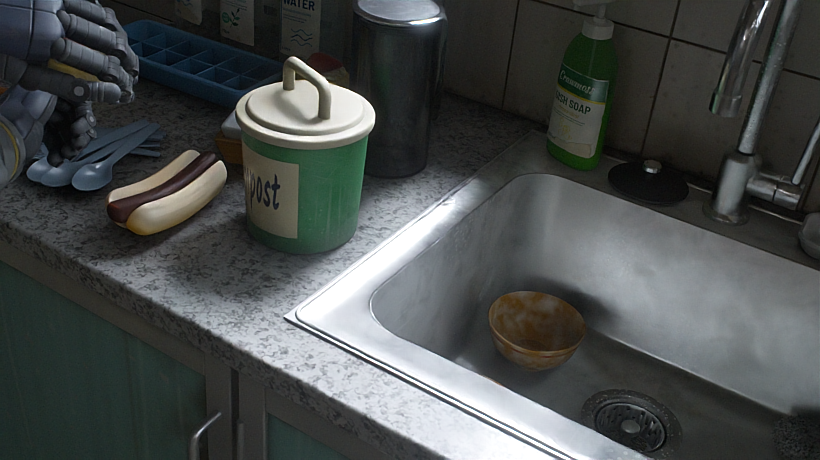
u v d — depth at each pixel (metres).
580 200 1.099
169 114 1.161
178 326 0.834
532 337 1.122
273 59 1.337
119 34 0.711
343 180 0.890
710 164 1.119
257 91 0.909
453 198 1.037
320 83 0.855
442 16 0.994
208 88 1.182
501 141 1.175
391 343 0.814
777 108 1.048
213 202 0.993
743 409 1.058
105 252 0.898
